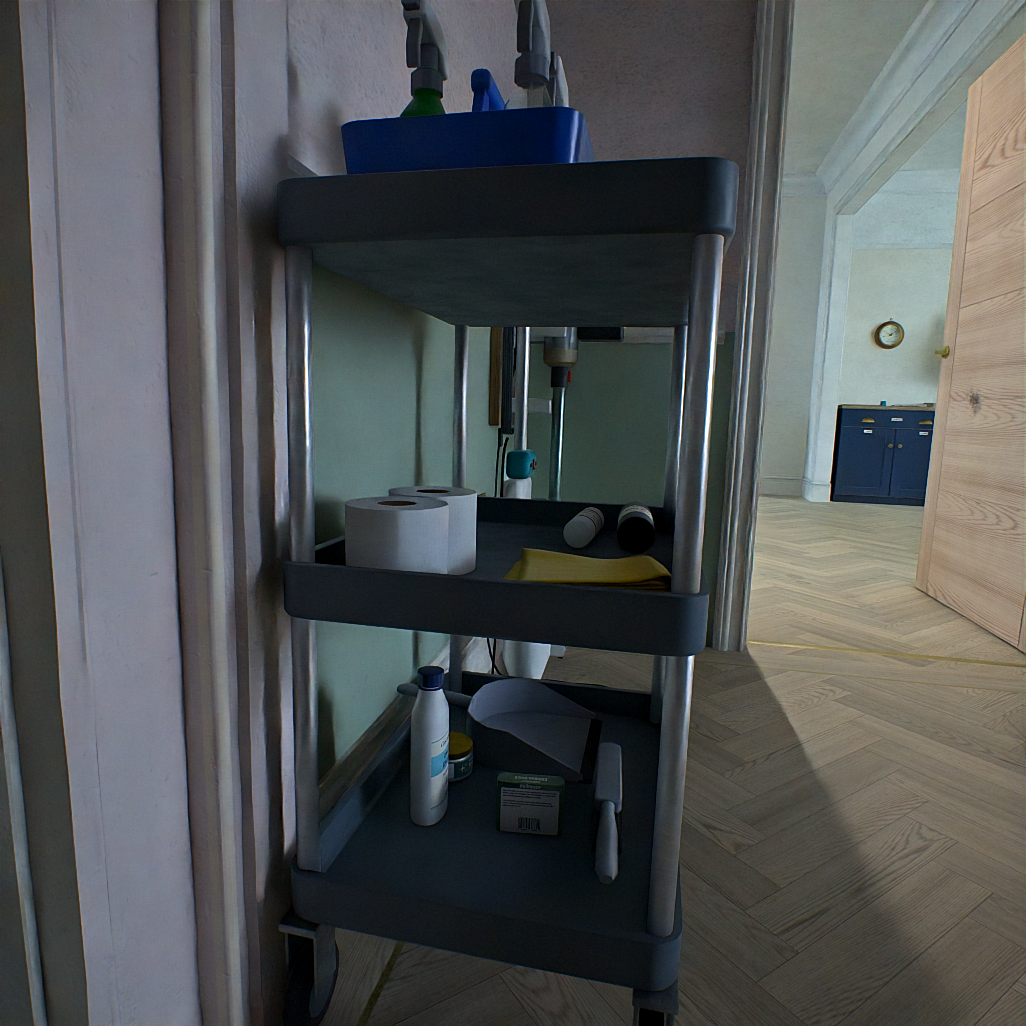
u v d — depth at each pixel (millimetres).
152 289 554
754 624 2290
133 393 541
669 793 610
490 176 561
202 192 553
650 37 1856
